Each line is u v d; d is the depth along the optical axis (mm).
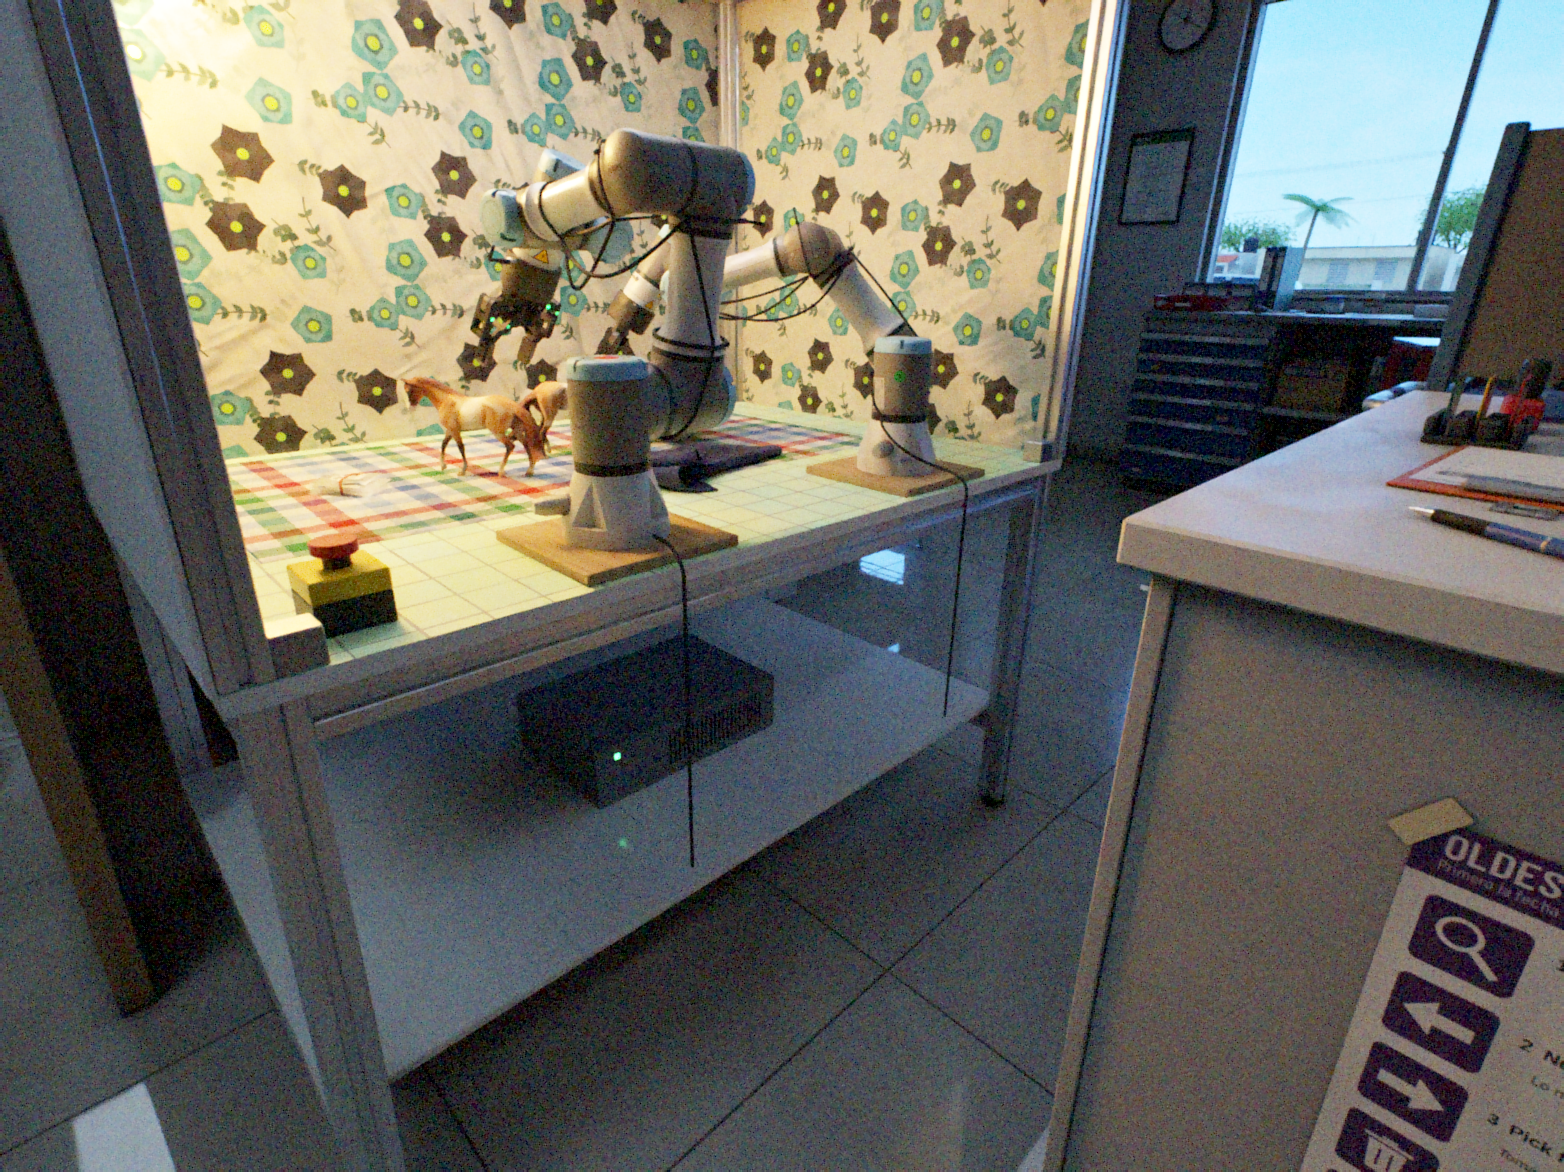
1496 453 718
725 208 886
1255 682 514
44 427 1739
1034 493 1462
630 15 1647
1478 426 756
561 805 1331
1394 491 603
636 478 916
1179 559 510
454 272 1538
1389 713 466
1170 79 4267
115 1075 1137
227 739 1898
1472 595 412
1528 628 399
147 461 548
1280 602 475
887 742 1523
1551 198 1054
